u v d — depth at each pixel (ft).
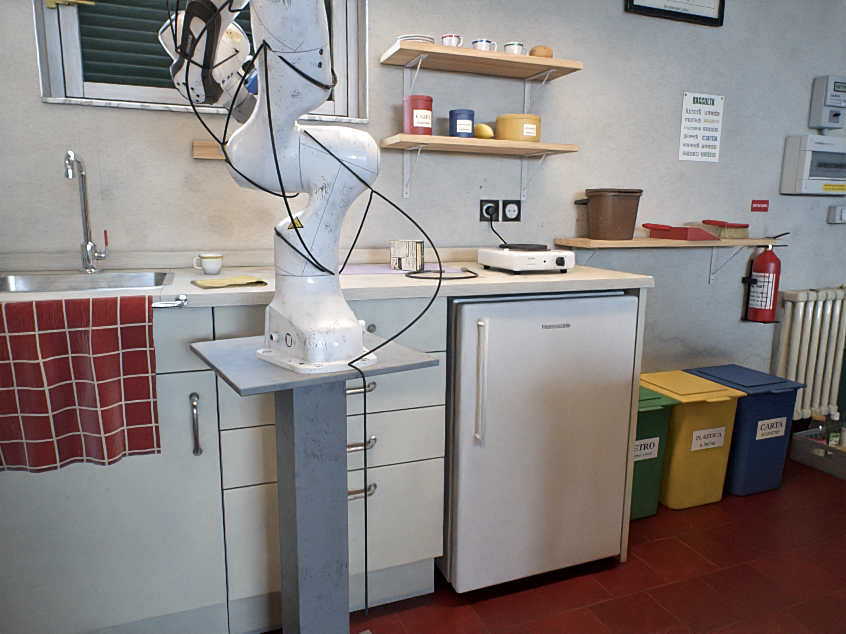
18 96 5.125
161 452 4.269
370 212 6.421
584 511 5.694
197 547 4.478
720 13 7.553
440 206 6.703
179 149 5.646
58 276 5.075
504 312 5.011
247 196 5.938
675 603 5.446
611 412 5.613
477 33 6.526
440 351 4.969
